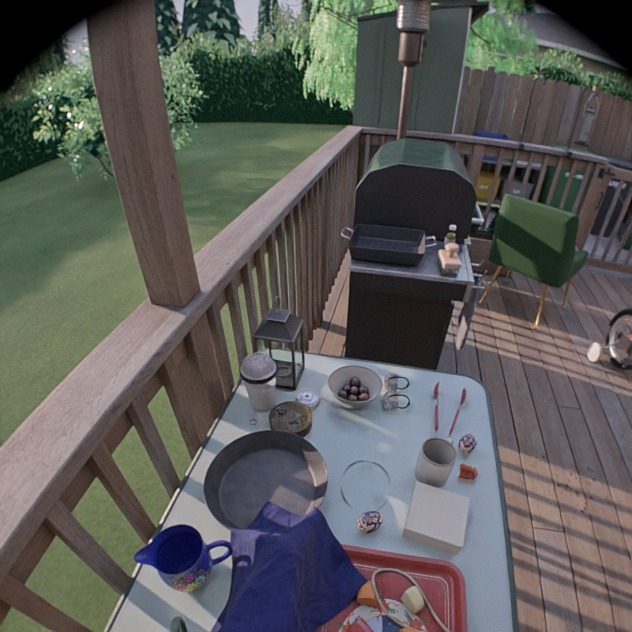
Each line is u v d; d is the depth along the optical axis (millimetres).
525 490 1681
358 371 1107
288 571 601
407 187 1432
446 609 674
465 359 2386
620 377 2285
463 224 1479
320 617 656
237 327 1172
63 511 556
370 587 681
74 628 594
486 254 3169
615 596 1309
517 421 1997
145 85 570
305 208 1741
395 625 654
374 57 2689
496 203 4461
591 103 3772
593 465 1780
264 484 869
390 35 2563
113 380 658
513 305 2905
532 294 3051
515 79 3841
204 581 668
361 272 1352
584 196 2978
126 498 722
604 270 3489
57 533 563
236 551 717
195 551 736
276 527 783
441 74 2674
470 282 1288
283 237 1476
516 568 1416
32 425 575
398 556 734
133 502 748
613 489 1673
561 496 1654
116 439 709
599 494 1656
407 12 2012
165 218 712
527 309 2867
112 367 685
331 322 2675
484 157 4194
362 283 1378
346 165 2685
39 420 584
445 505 798
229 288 1082
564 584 1359
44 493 489
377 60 2700
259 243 1169
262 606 556
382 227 1505
